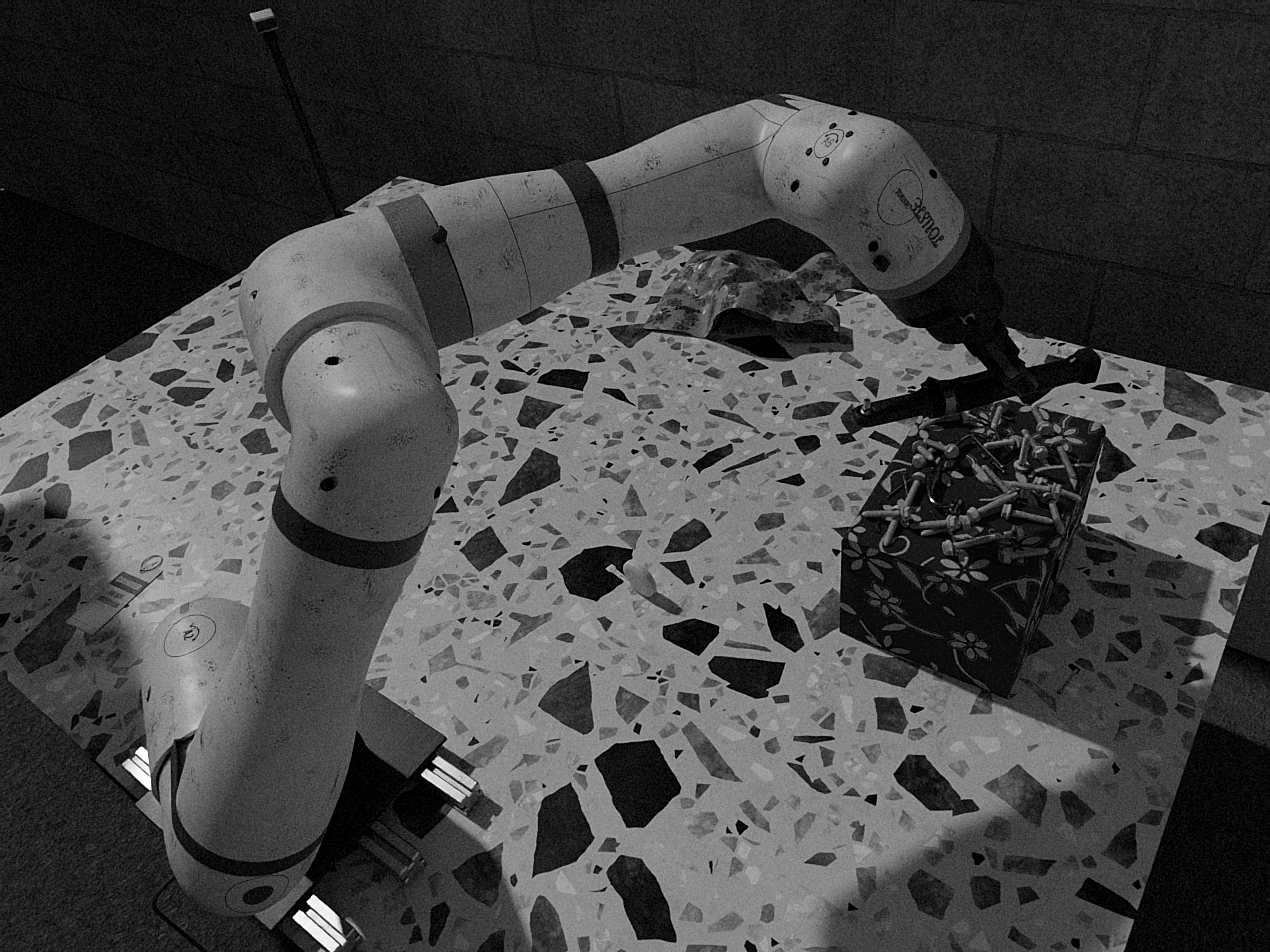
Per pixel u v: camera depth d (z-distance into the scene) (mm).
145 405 1678
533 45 1995
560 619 1207
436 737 1059
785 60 1673
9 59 3559
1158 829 924
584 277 801
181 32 2755
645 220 792
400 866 960
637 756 1052
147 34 2871
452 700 1137
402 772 1032
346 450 578
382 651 1205
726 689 1101
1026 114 1487
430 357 693
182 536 1412
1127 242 1519
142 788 1100
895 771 1001
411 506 614
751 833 971
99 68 3186
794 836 963
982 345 863
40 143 3889
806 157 748
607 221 773
